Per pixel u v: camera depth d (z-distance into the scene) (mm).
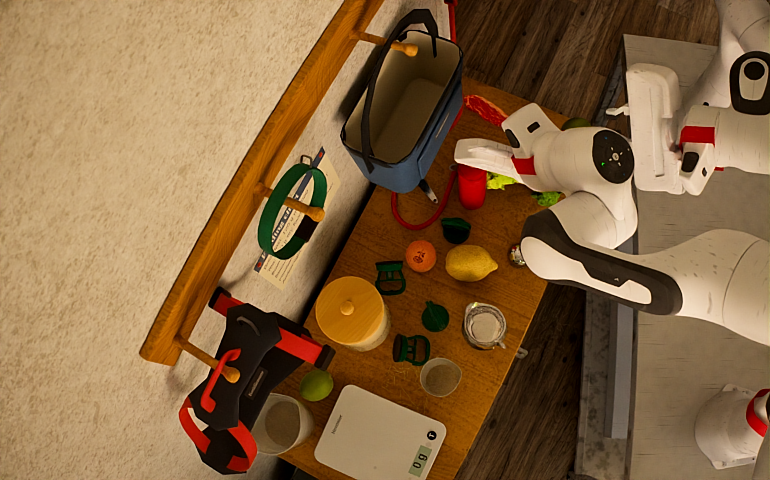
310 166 806
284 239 997
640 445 1108
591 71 2195
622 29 2238
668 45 1367
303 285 1184
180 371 833
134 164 563
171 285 723
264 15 661
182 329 756
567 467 1791
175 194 654
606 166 720
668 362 1150
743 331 570
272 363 862
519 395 1882
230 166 744
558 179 793
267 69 723
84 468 665
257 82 716
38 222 462
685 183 775
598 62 2203
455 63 1029
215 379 708
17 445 521
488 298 1187
